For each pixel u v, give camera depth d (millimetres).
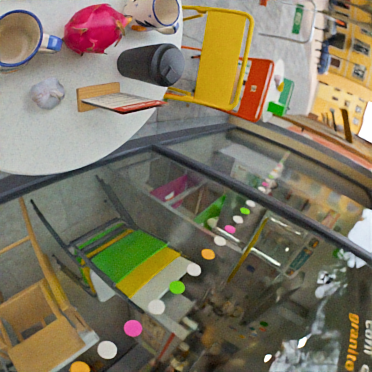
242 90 2653
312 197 2041
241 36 563
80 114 339
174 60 295
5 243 859
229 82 678
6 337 362
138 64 297
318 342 2003
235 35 567
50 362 363
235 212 1343
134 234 944
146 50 282
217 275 984
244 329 4802
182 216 996
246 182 3198
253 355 4028
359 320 1464
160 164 1636
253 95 1069
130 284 675
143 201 1150
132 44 341
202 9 537
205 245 957
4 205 798
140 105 279
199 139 2293
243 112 1155
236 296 4488
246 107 1129
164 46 275
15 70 166
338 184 2317
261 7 1903
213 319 5546
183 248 1075
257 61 989
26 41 175
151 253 811
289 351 2605
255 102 1067
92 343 831
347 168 1890
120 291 642
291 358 2337
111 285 666
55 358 382
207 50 632
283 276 3303
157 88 470
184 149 2128
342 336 1571
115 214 1680
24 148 271
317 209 2295
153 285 690
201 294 4272
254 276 3906
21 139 259
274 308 3311
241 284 4233
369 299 1533
